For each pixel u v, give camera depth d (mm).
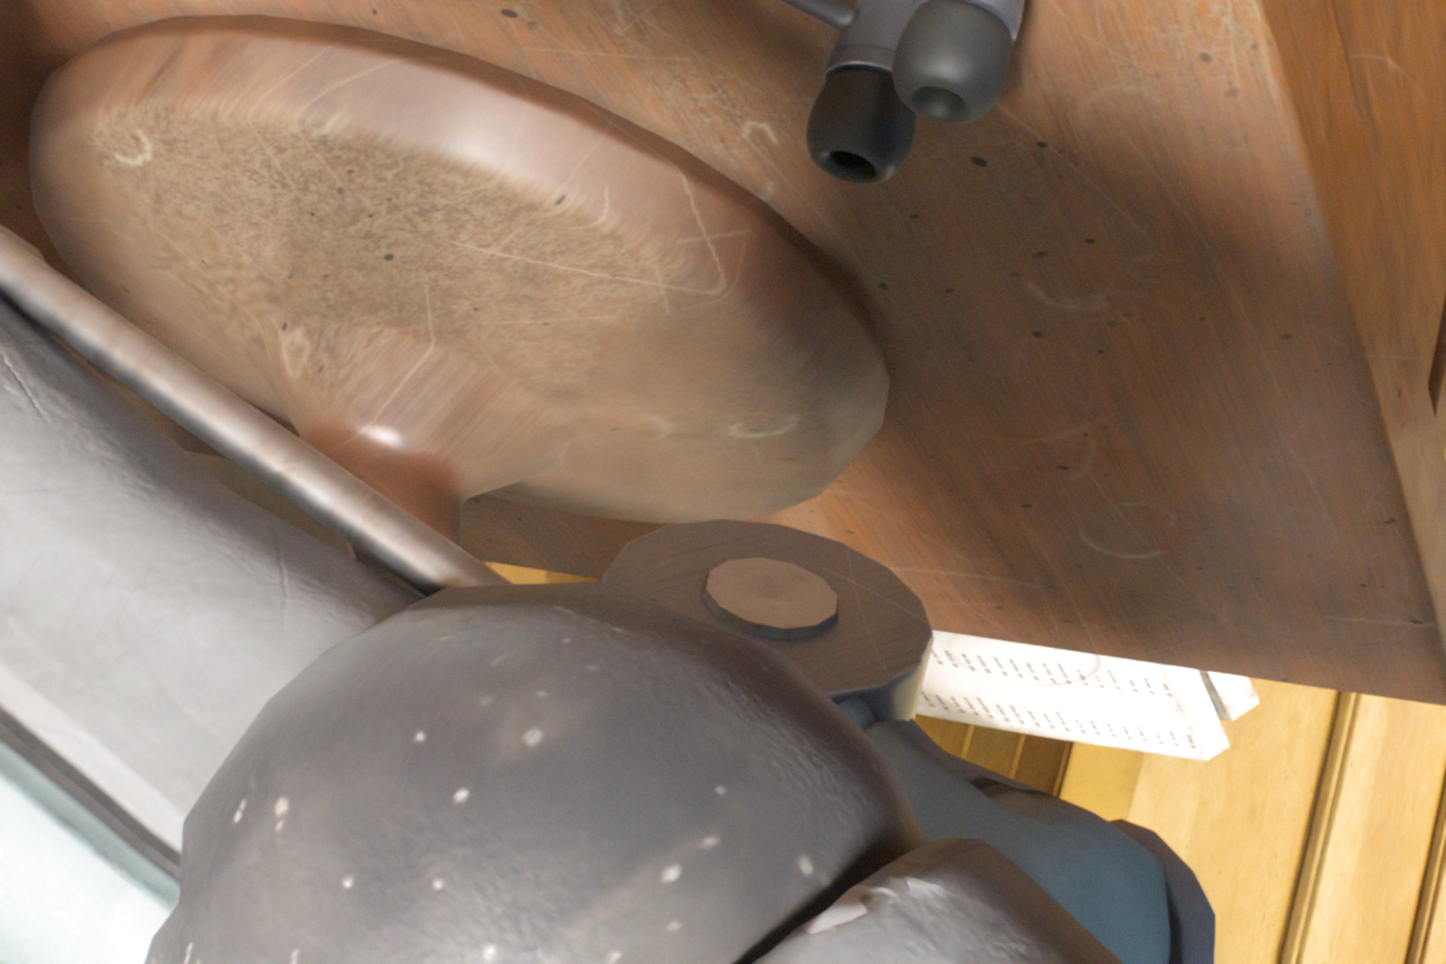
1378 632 408
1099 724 1092
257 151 321
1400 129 379
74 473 81
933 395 371
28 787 73
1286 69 265
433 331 342
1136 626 440
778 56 291
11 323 87
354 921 68
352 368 349
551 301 331
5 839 74
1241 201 290
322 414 355
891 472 405
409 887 67
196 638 76
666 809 68
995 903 71
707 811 69
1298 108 272
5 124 377
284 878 69
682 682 72
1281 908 1494
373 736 70
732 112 307
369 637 75
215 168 328
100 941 73
